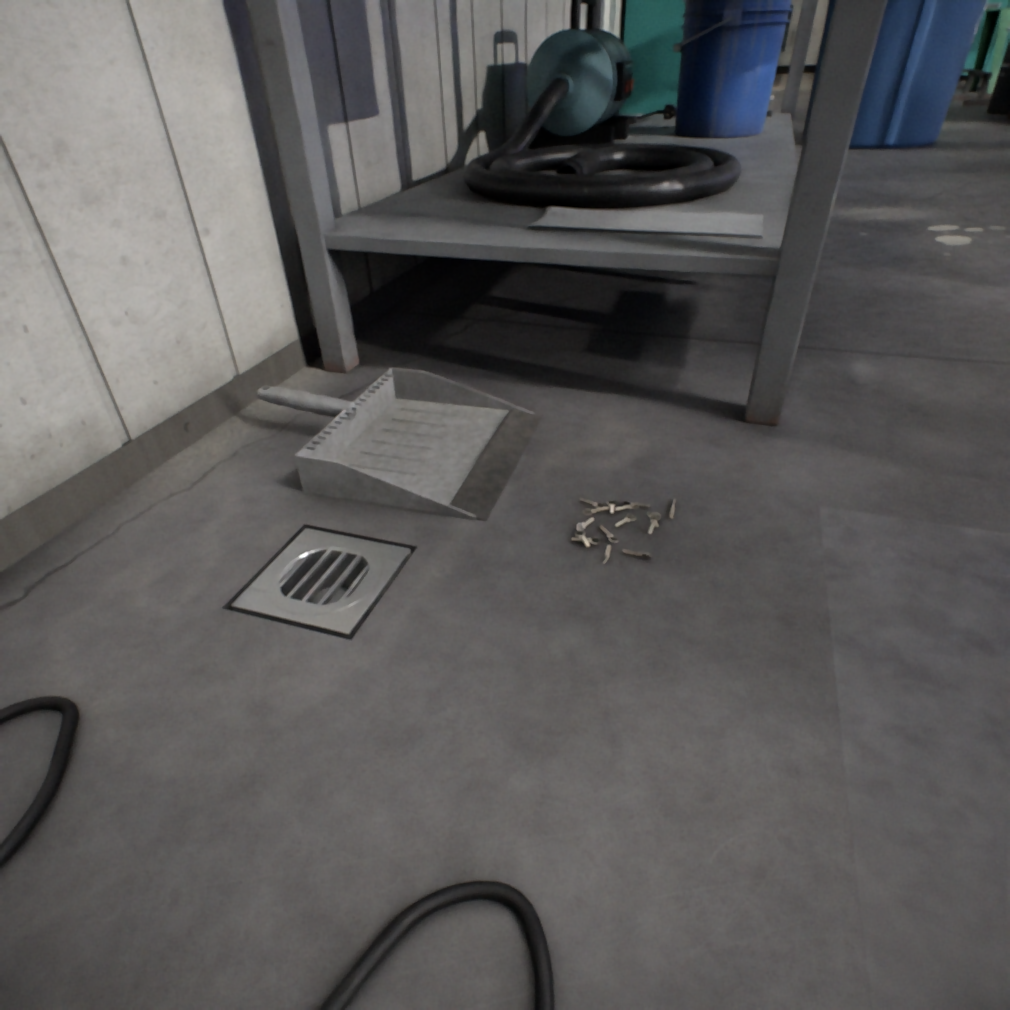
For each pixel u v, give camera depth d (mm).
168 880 389
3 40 562
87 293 663
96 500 709
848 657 513
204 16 747
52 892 387
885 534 637
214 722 478
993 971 343
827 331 1081
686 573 598
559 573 602
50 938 367
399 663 519
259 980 346
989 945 352
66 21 607
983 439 781
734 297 1239
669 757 445
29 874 395
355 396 927
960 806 414
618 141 1617
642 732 461
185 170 752
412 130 1221
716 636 534
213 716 483
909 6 2440
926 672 499
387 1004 336
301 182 847
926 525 647
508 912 369
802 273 718
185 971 351
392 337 1116
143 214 709
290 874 389
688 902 371
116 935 367
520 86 1714
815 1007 331
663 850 394
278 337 951
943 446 770
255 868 393
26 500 639
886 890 374
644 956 350
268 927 366
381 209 1009
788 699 481
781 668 505
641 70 2710
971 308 1145
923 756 442
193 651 536
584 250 783
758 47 1493
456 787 430
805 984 339
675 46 1578
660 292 1278
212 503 713
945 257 1405
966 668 502
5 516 623
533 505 694
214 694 499
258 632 551
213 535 665
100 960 357
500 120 1621
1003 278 1273
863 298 1209
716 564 607
